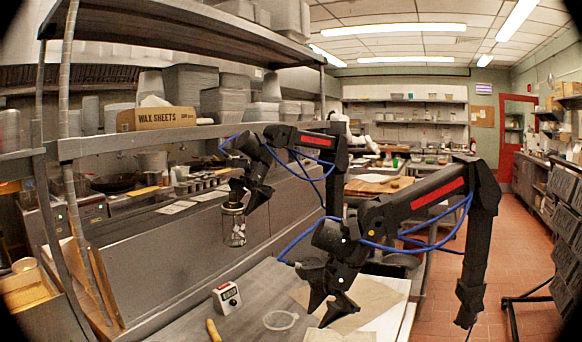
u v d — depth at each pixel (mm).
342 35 4771
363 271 1571
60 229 1602
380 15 3606
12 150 366
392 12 3433
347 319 680
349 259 527
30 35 1106
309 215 1457
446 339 1441
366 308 722
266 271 973
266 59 1661
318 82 6861
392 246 2295
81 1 507
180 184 2481
